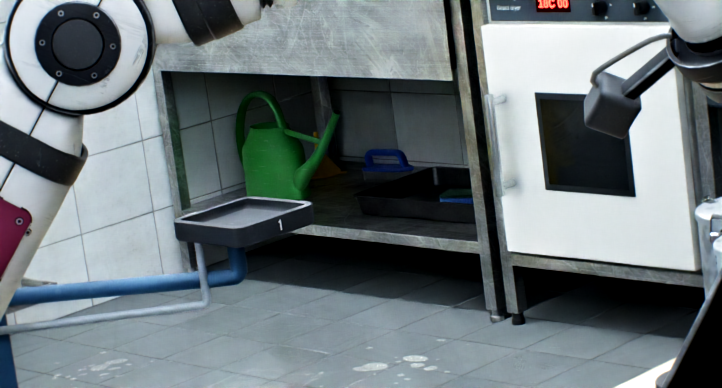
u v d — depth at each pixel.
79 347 5.340
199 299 5.655
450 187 5.665
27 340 5.470
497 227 4.995
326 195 5.786
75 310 5.687
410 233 5.229
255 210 3.436
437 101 5.945
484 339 4.953
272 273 5.830
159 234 5.876
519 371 4.679
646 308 5.032
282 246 6.128
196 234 3.326
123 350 5.260
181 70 5.664
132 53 0.997
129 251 5.805
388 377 4.760
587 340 4.841
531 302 5.211
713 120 4.492
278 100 6.161
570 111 4.720
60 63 0.994
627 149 4.631
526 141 4.840
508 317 5.113
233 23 1.012
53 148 1.012
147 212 5.841
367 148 6.194
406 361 4.862
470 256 5.732
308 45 5.285
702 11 1.036
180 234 3.355
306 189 5.770
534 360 4.744
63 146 1.014
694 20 1.040
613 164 4.668
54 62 0.993
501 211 4.973
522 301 5.024
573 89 4.702
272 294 5.608
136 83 1.007
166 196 5.886
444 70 4.972
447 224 5.272
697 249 4.584
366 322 5.226
